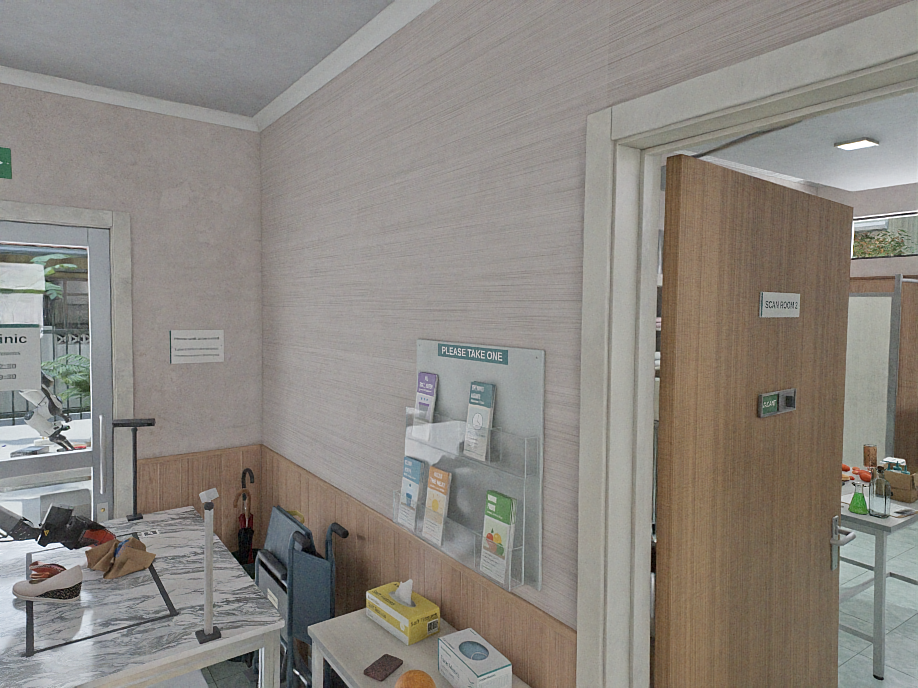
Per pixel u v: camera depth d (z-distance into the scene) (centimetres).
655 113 122.3
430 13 190.6
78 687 159.8
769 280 170.1
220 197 318.0
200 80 270.5
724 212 151.7
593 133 135.5
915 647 329.6
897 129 408.4
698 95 114.7
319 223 265.6
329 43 230.0
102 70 262.5
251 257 328.5
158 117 300.1
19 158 270.0
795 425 186.1
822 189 685.1
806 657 197.9
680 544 144.9
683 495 145.0
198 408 316.5
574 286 143.0
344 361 247.8
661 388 143.1
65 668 166.8
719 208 150.0
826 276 196.6
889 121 391.2
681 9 119.1
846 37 94.8
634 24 128.1
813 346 192.4
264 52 239.4
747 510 167.3
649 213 137.3
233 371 325.8
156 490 306.3
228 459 325.7
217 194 317.1
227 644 180.7
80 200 283.2
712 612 156.4
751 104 108.0
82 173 283.2
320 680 184.0
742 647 168.1
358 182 233.9
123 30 224.1
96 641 179.5
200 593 207.9
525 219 156.5
